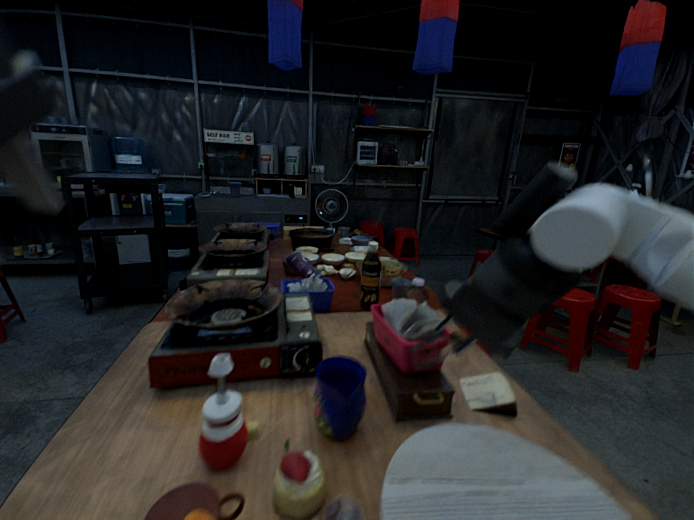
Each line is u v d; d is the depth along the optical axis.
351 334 0.948
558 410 1.781
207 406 0.519
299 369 0.741
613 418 1.746
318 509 0.476
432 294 1.324
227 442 0.513
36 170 0.198
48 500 0.475
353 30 3.690
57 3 3.140
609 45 4.022
